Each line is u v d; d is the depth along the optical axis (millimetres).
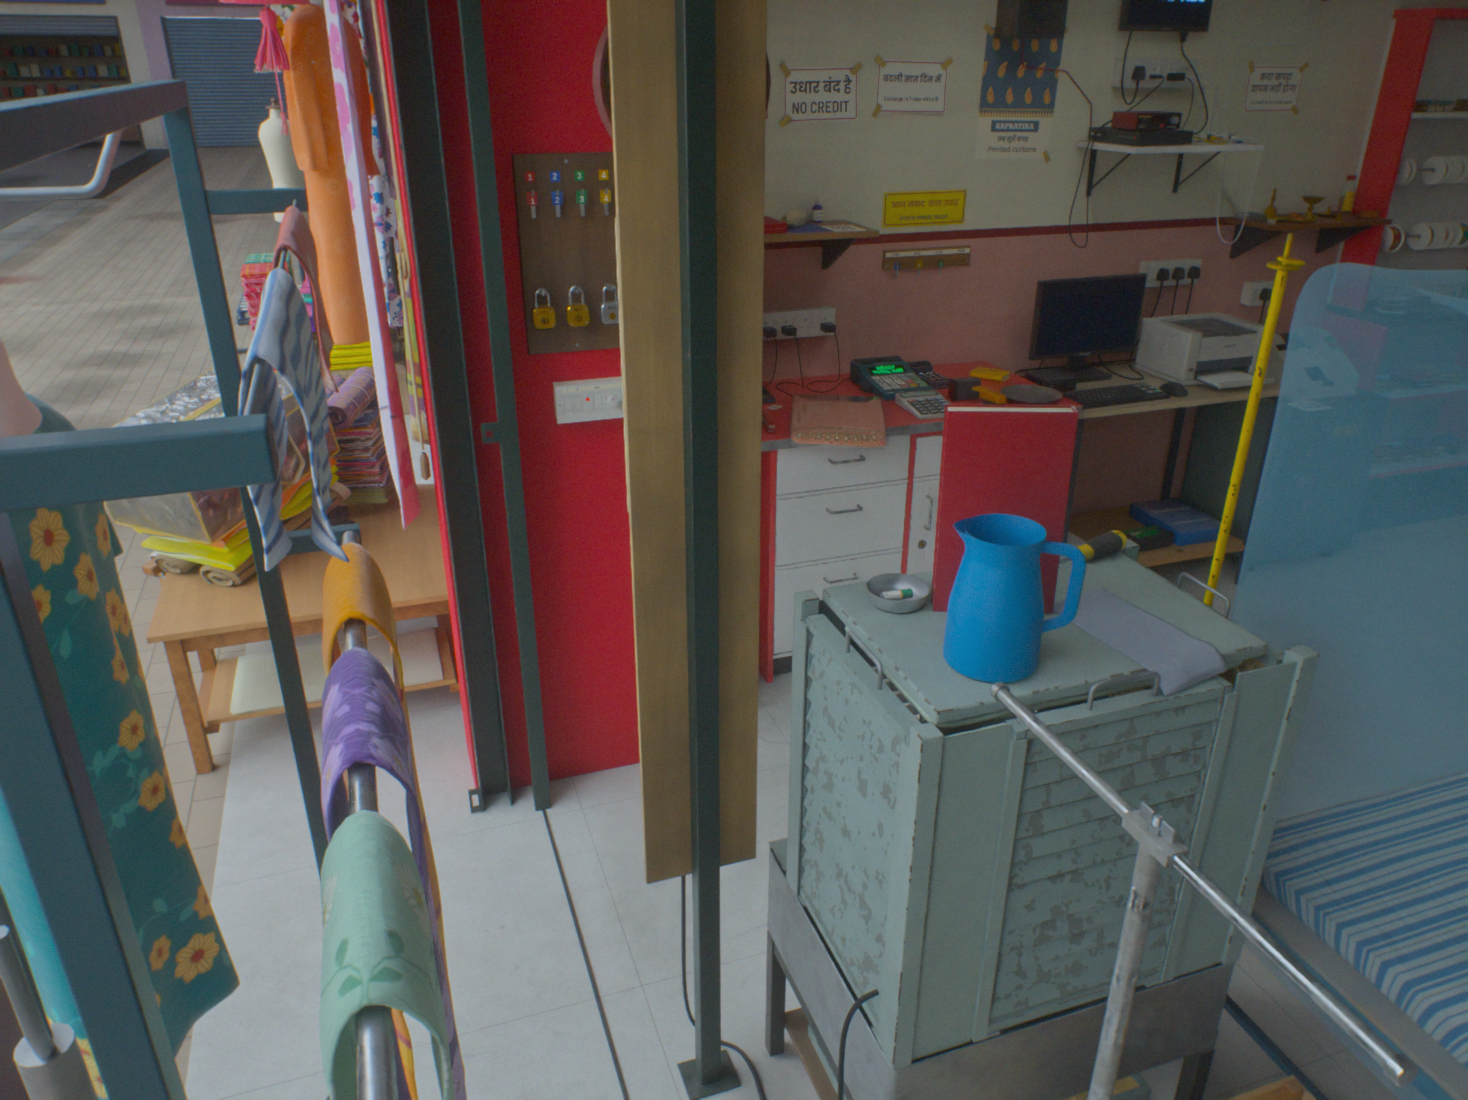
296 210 1043
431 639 3257
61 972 1024
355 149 2178
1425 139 3998
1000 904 1410
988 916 1418
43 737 430
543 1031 2119
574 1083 2012
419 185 2163
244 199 1134
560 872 2527
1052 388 3537
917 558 3306
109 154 908
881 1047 1500
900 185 3388
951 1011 1477
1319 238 4023
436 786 2829
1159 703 1368
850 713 1469
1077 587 1338
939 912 1386
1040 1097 1622
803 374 3535
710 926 1850
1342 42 3729
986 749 1297
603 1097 1986
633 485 1514
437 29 2068
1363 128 3905
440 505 2481
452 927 2371
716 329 1422
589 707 2799
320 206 3007
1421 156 4024
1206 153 3722
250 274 5325
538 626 2654
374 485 3340
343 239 3053
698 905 1823
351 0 4798
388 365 2403
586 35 2161
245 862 2559
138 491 407
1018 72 3368
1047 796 1372
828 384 3461
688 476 1510
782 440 2961
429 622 3648
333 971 692
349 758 871
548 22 2128
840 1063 1501
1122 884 1501
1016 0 3166
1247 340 3644
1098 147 3441
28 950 1034
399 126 2085
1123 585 1613
